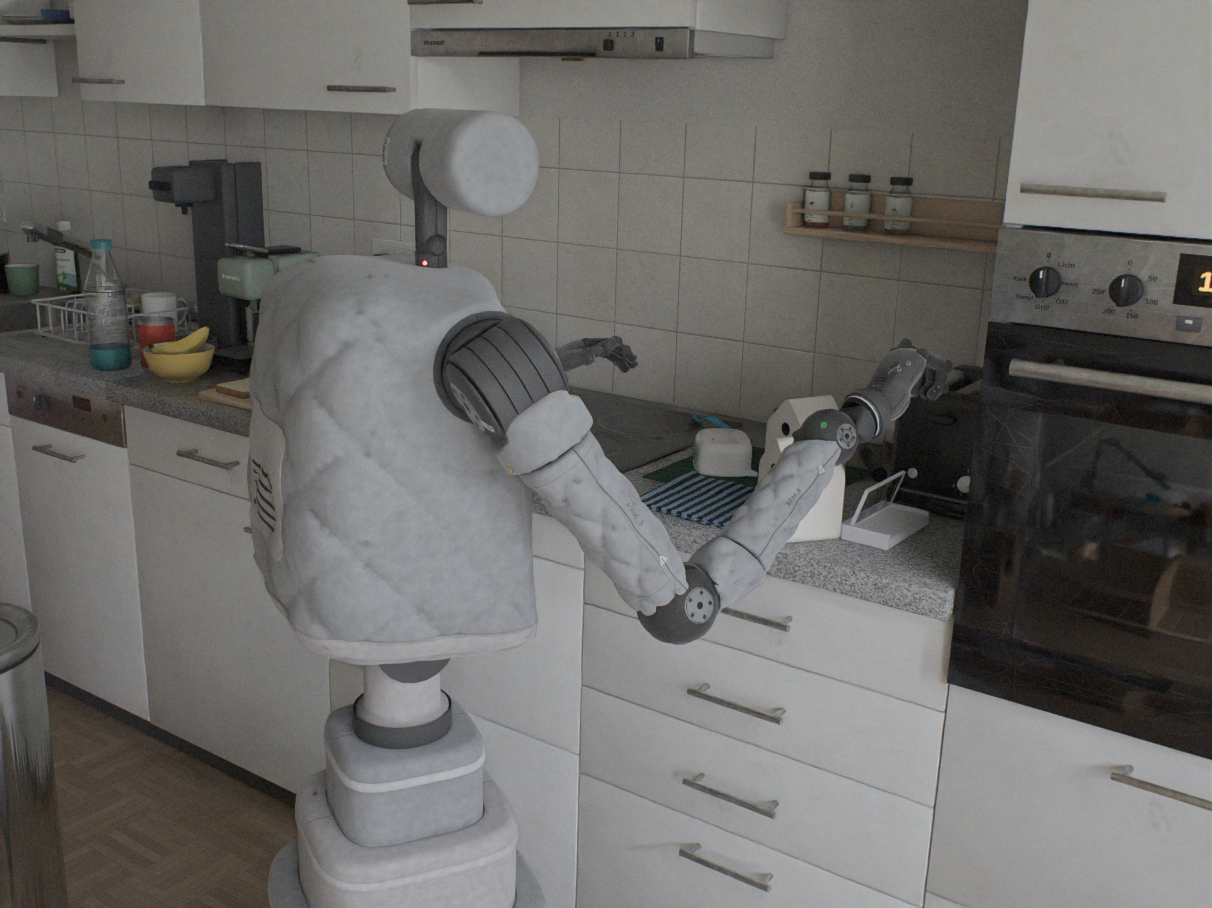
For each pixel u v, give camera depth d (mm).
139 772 2798
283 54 2467
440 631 1411
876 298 2200
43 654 3024
